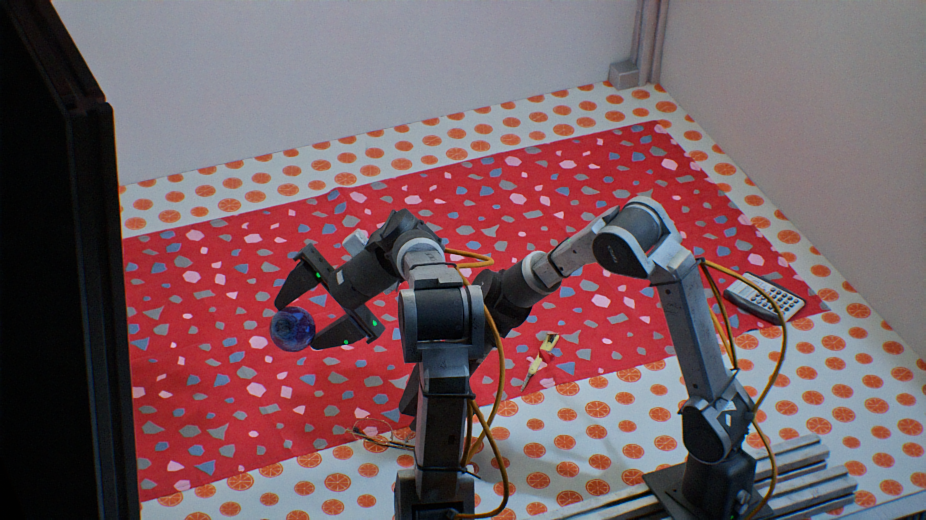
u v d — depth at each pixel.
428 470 2.401
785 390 2.942
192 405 2.857
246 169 3.308
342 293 2.605
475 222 3.223
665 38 3.507
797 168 3.208
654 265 2.507
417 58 3.359
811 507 2.733
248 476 2.753
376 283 2.580
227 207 3.225
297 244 3.157
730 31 3.301
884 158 2.980
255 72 3.237
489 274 2.698
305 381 2.908
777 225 3.255
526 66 3.469
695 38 3.411
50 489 2.420
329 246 3.157
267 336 2.981
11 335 2.424
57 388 2.212
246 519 2.689
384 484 2.753
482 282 2.706
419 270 2.374
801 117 3.163
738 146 3.362
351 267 2.593
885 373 2.982
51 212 2.008
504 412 2.877
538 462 2.800
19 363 2.417
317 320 3.015
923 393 2.951
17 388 2.477
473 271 3.124
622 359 2.978
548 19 3.428
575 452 2.819
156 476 2.743
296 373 2.921
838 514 2.748
